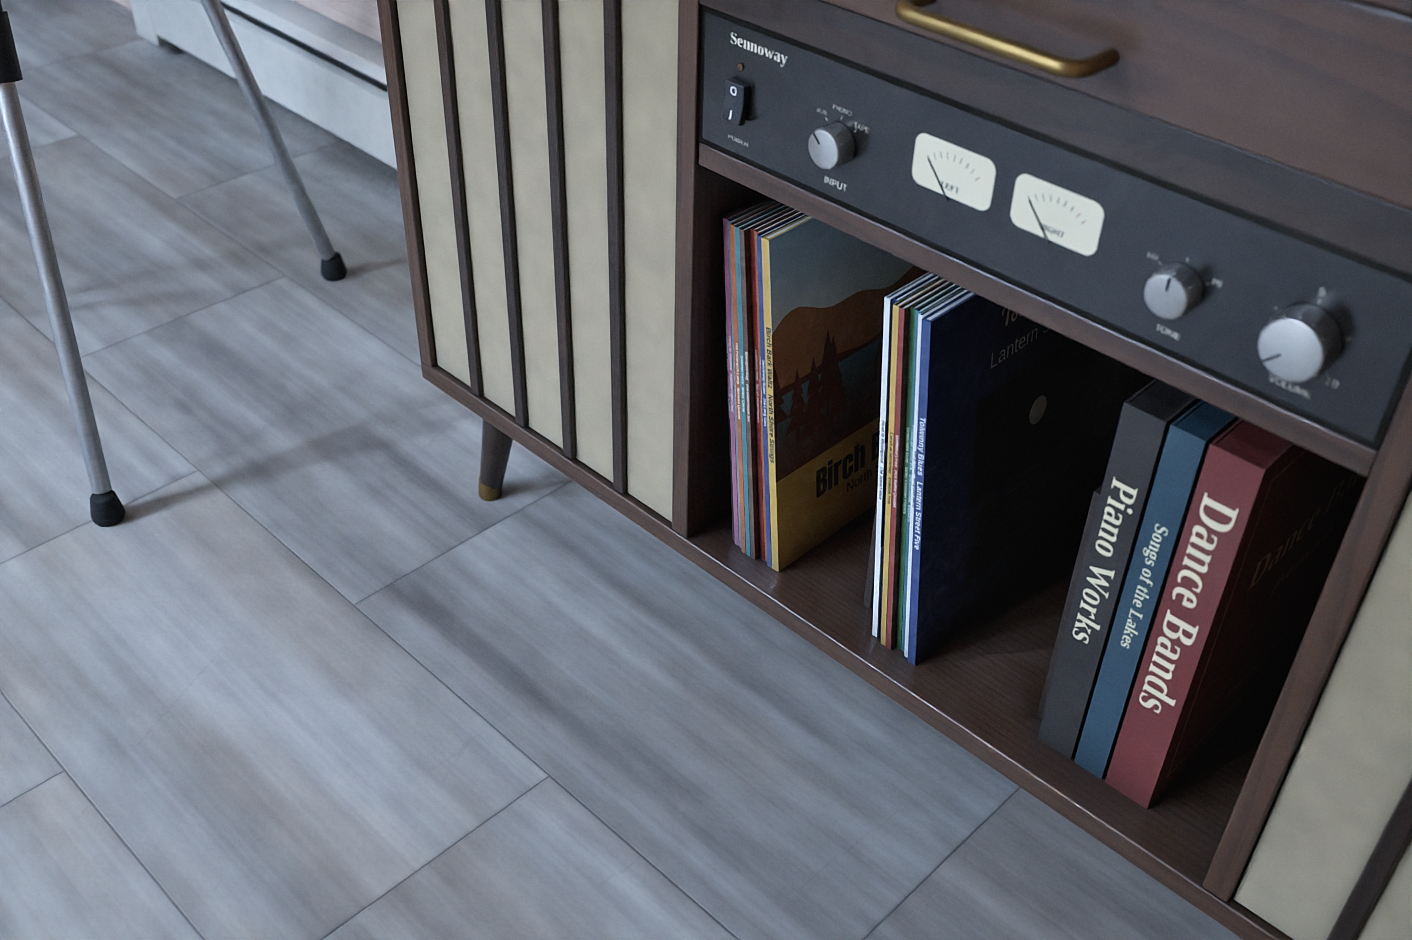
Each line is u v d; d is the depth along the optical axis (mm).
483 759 1264
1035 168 815
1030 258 846
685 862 1182
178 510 1523
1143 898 1166
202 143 2231
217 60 2344
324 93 2137
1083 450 1213
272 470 1582
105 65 2465
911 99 857
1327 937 917
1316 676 826
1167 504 890
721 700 1327
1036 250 840
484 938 1120
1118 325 821
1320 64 660
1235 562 878
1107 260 807
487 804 1224
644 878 1169
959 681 1121
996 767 1074
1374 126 655
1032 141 808
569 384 1276
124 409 1666
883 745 1289
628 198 1103
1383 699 807
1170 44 709
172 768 1246
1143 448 884
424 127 1270
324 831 1197
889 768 1268
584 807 1225
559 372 1277
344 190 2118
